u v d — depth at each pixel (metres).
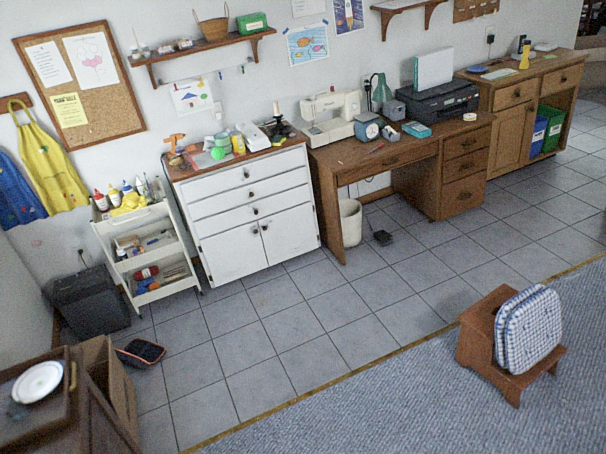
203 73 2.598
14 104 2.249
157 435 2.171
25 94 2.282
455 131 2.766
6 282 2.379
